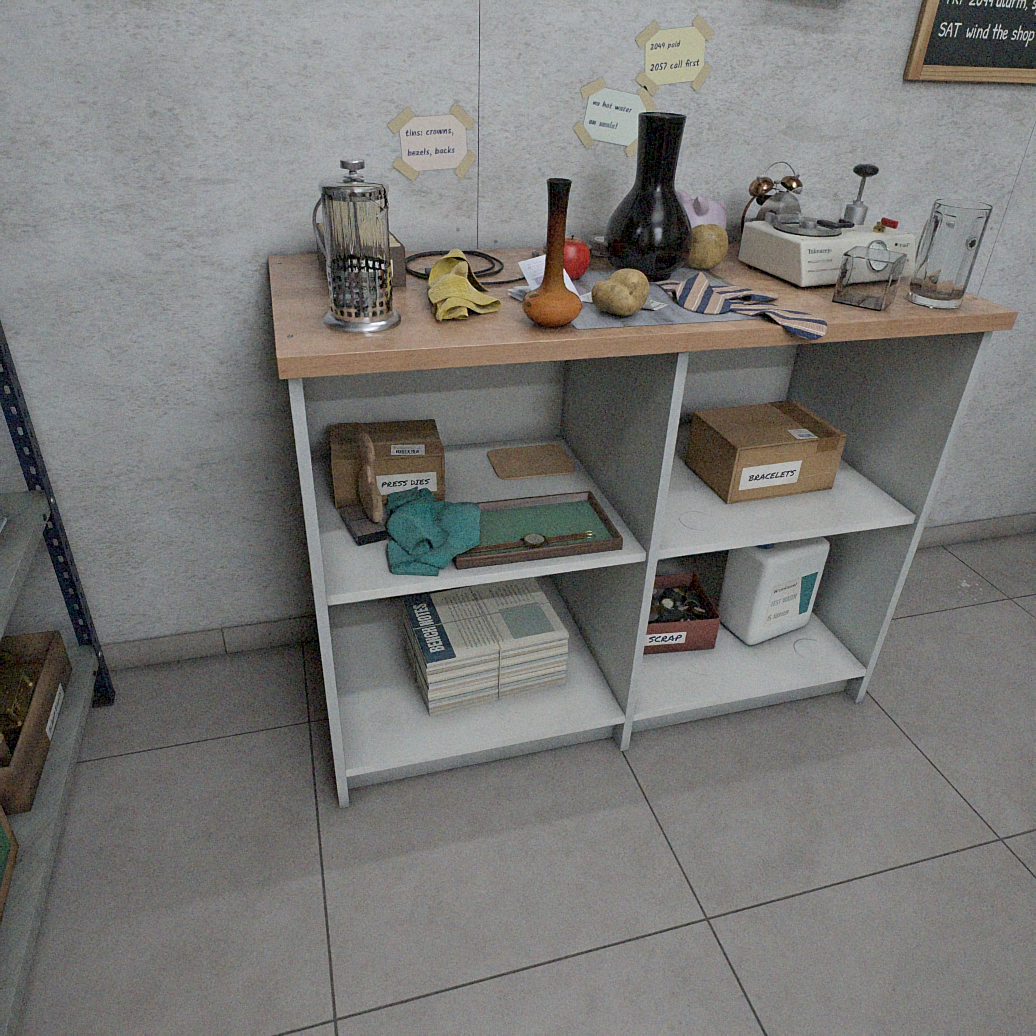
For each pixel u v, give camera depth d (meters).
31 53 1.183
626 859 1.408
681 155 1.533
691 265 1.425
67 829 1.415
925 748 1.656
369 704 1.567
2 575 1.215
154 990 1.189
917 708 1.755
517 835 1.441
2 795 1.250
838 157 1.625
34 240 1.306
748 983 1.232
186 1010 1.167
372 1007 1.181
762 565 1.647
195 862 1.370
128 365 1.446
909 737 1.681
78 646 1.614
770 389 1.855
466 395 1.646
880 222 1.401
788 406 1.637
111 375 1.447
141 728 1.619
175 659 1.787
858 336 1.225
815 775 1.585
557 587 1.909
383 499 1.467
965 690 1.810
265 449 1.601
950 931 1.317
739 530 1.450
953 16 1.534
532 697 1.600
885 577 1.622
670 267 1.323
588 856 1.410
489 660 1.529
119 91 1.236
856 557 1.701
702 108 1.499
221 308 1.441
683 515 1.487
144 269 1.373
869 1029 1.182
